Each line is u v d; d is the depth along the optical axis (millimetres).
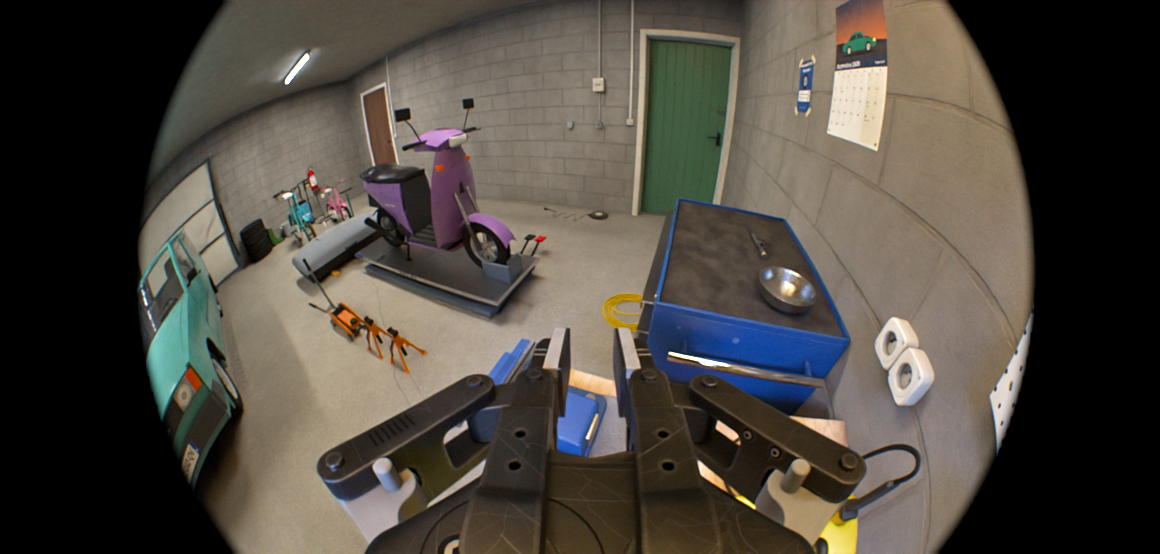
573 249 2693
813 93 661
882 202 361
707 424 74
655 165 3132
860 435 299
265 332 1524
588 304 2032
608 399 468
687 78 2478
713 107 2547
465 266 2106
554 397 85
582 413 377
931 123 175
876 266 377
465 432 81
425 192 2012
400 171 1780
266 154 2606
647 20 2147
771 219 962
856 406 344
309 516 573
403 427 56
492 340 1731
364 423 1133
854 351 405
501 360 392
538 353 109
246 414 839
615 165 3148
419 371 1484
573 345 1710
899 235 307
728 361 511
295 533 436
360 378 1375
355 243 2475
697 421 75
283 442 842
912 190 262
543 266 2449
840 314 492
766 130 1270
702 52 2264
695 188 3101
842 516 131
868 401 313
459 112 3414
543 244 2780
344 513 686
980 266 101
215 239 1852
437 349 1641
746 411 63
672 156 3004
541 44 2609
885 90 287
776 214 1065
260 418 882
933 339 189
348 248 2433
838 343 438
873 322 362
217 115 1045
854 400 357
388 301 2019
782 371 473
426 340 1699
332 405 1170
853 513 127
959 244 149
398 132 3958
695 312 532
